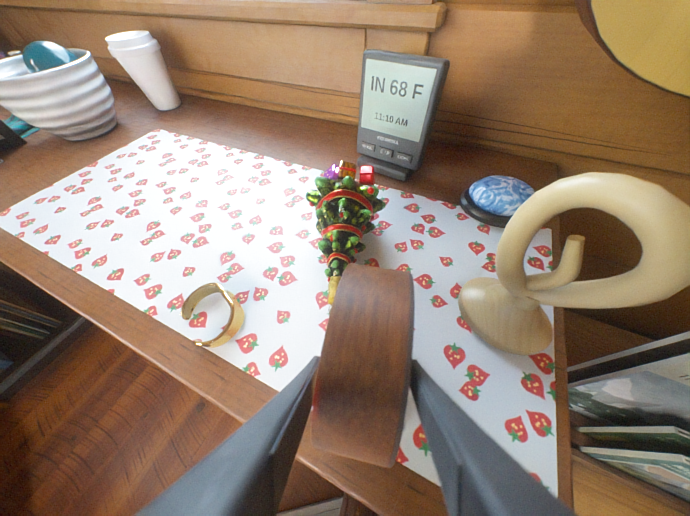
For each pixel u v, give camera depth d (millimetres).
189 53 508
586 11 176
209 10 407
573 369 387
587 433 404
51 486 865
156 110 559
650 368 276
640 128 317
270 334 231
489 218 295
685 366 251
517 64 322
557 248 280
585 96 317
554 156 382
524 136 378
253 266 280
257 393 202
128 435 946
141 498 837
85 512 821
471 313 221
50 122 426
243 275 273
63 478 877
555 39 292
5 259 302
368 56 298
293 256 286
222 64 494
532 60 313
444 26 325
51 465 900
